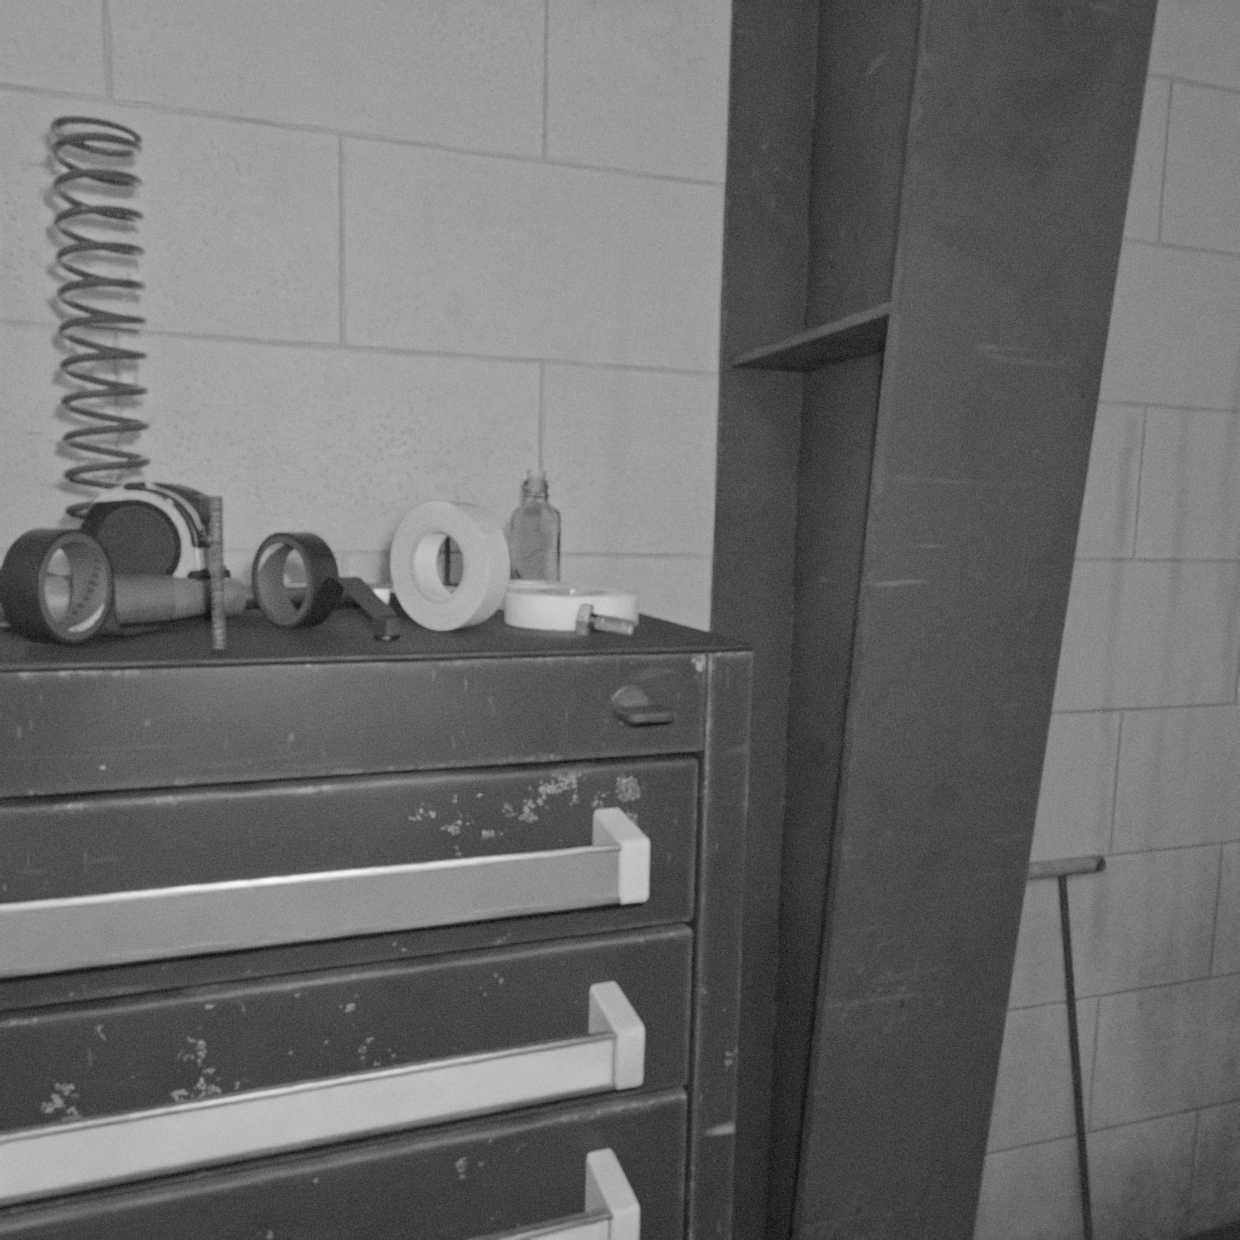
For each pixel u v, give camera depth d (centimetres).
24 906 37.7
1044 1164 134.6
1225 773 137.1
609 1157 51.6
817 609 103.5
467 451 100.0
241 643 47.5
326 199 93.3
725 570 105.7
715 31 103.2
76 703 41.2
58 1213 43.4
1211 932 139.6
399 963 47.9
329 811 45.3
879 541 76.4
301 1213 46.9
